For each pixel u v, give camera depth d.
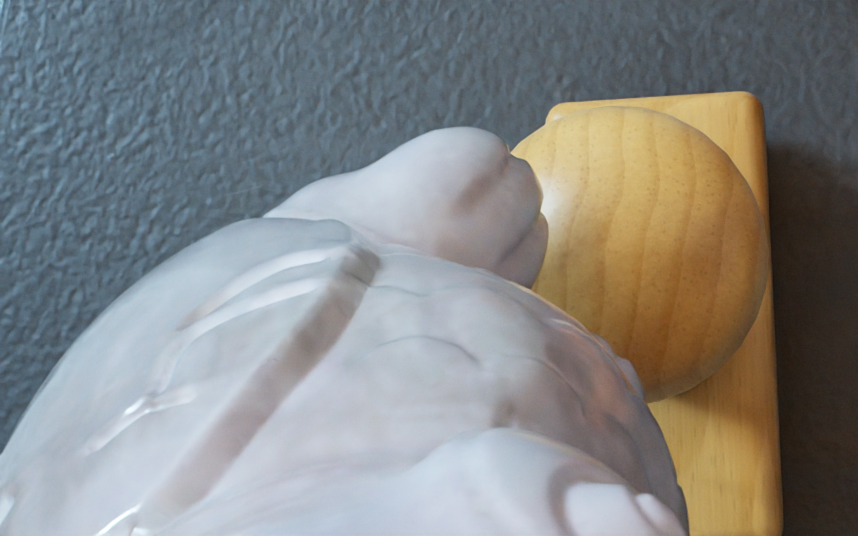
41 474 0.102
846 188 0.236
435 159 0.135
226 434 0.097
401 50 0.246
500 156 0.139
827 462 0.232
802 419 0.233
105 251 0.247
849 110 0.237
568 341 0.110
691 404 0.218
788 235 0.236
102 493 0.096
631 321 0.163
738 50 0.240
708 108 0.222
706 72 0.240
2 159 0.251
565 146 0.166
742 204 0.167
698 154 0.166
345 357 0.103
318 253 0.113
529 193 0.140
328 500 0.085
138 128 0.249
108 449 0.099
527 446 0.084
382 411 0.098
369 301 0.108
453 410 0.098
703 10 0.241
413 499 0.081
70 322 0.247
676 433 0.217
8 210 0.250
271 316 0.105
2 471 0.110
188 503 0.094
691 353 0.166
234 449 0.097
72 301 0.247
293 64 0.247
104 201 0.248
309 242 0.116
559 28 0.244
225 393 0.098
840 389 0.233
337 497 0.085
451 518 0.078
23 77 0.252
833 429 0.232
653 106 0.223
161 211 0.247
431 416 0.098
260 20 0.249
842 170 0.236
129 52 0.251
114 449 0.099
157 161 0.248
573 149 0.166
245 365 0.100
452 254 0.133
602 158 0.164
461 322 0.107
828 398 0.233
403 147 0.138
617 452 0.105
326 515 0.082
